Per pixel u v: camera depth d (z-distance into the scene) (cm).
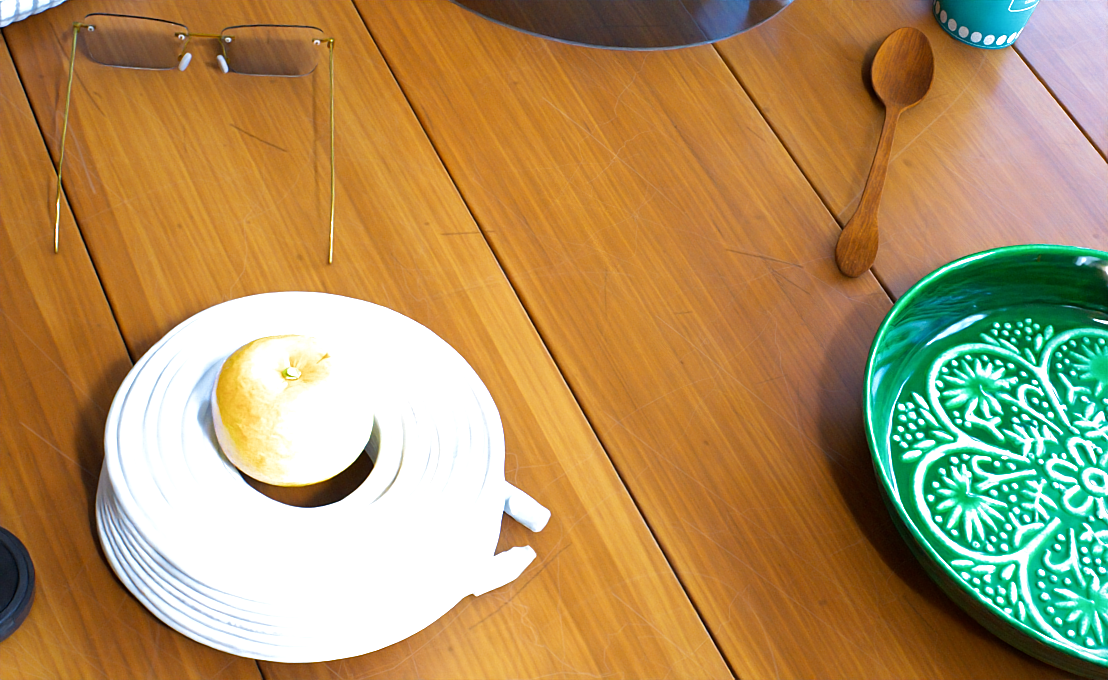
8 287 87.9
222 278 91.3
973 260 98.1
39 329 86.8
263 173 96.3
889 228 104.5
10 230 90.1
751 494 90.4
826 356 97.2
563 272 96.7
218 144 96.9
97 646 77.2
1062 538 91.7
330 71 98.4
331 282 92.7
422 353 84.2
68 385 85.2
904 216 105.4
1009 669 87.2
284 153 97.6
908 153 108.9
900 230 104.6
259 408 75.1
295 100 100.2
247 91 99.9
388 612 77.0
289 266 92.8
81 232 91.4
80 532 80.4
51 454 82.6
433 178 98.9
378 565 76.6
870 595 88.1
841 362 97.2
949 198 107.2
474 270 95.4
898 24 116.5
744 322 97.4
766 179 104.7
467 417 82.4
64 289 88.6
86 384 85.4
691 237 100.5
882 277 101.9
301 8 105.0
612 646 83.1
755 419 93.4
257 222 94.1
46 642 76.7
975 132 111.5
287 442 75.2
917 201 106.4
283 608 75.2
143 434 78.1
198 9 103.0
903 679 85.5
